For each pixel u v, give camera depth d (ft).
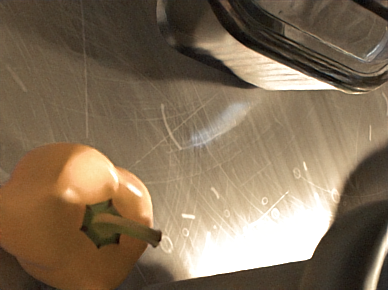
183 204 0.800
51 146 0.521
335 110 0.980
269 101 0.892
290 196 0.923
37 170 0.509
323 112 0.963
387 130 1.062
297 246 0.935
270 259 0.900
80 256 0.517
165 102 0.781
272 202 0.900
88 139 0.716
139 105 0.758
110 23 0.733
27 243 0.498
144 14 0.761
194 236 0.812
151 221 0.575
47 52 0.686
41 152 0.521
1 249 0.655
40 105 0.681
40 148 0.533
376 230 0.385
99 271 0.533
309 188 0.948
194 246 0.813
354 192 1.014
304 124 0.938
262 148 0.886
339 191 0.991
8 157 0.659
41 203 0.488
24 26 0.671
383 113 1.054
